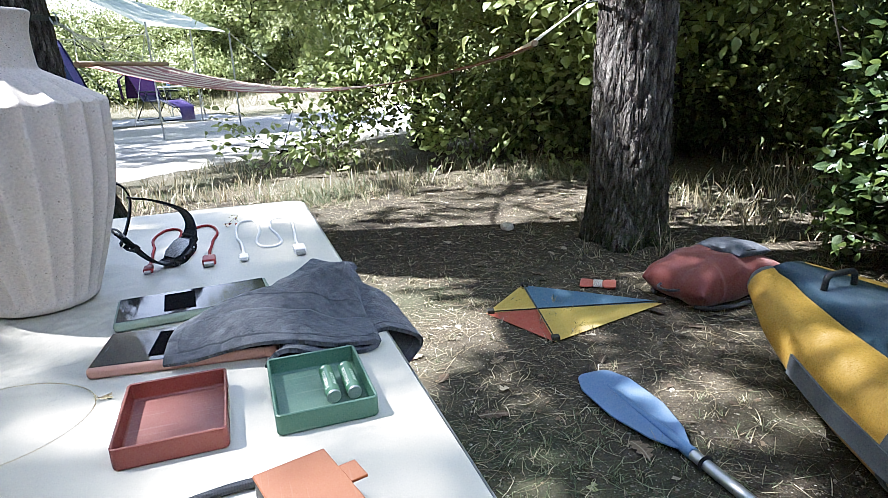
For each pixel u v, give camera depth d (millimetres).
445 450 389
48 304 631
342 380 462
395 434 408
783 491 1368
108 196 662
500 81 6453
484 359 2028
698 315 2313
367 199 4570
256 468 379
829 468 1437
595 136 3127
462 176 5372
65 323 617
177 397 462
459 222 3812
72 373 511
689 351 2033
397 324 586
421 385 478
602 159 3120
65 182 591
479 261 3028
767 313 1661
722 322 2245
